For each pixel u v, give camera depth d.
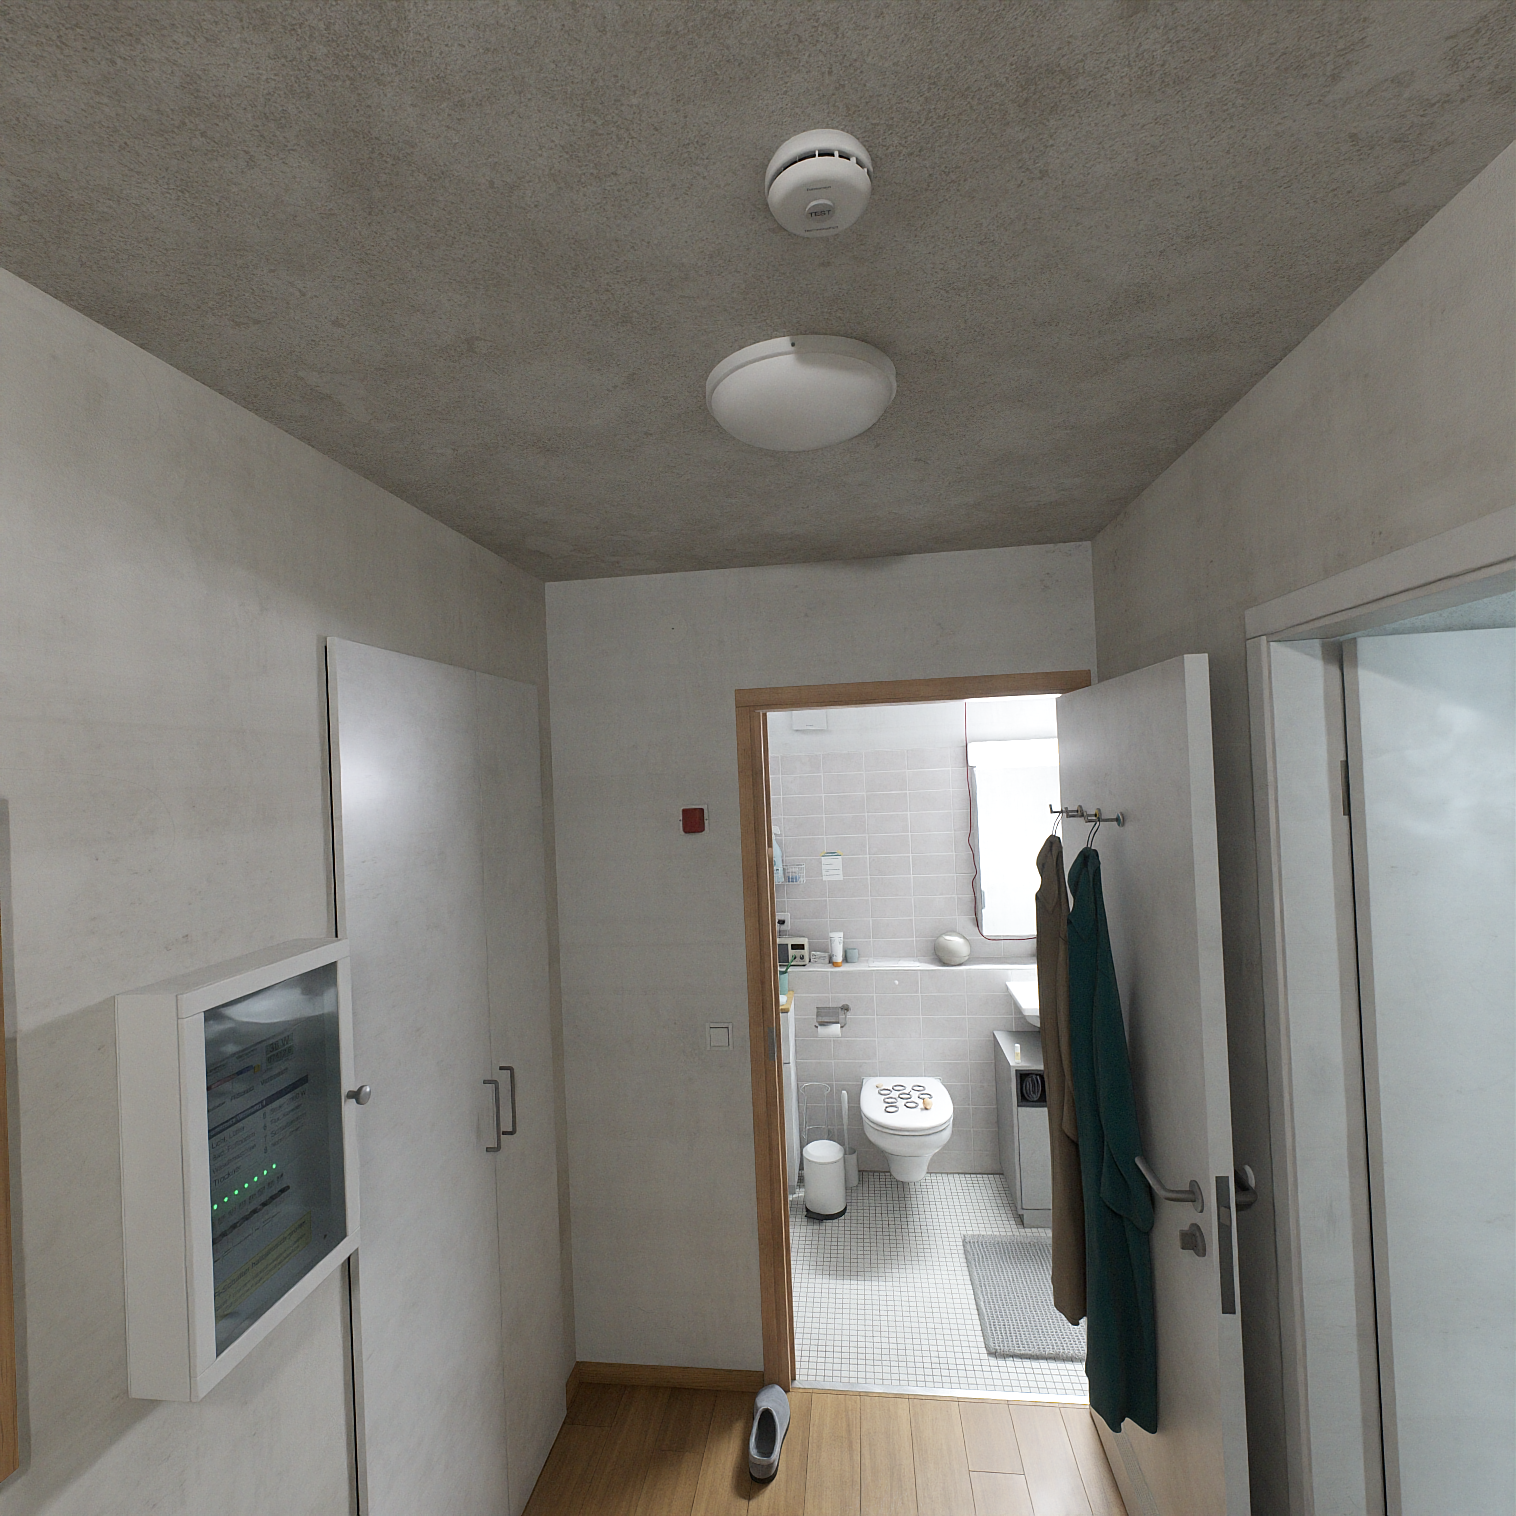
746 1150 2.343
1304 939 1.286
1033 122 0.746
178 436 1.113
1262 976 1.375
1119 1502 1.935
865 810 3.754
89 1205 0.938
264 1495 1.181
